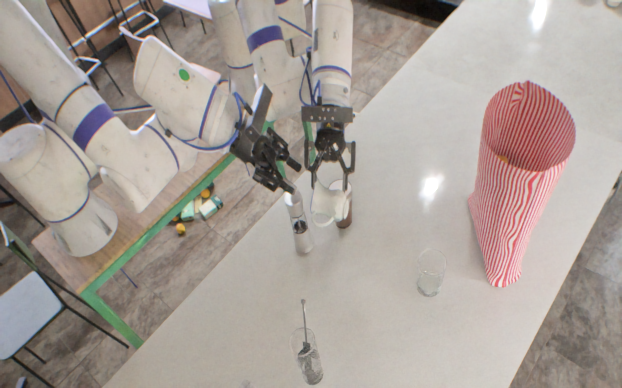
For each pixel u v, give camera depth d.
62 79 0.673
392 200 1.203
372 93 3.168
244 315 1.070
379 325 1.010
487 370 0.924
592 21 1.512
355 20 3.712
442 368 0.938
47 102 0.679
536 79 1.390
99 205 1.181
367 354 0.977
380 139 1.336
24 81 0.662
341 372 0.962
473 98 1.381
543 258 1.048
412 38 3.465
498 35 1.538
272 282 1.111
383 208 1.192
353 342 0.996
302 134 3.029
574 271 2.215
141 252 2.650
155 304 2.436
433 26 3.516
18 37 0.634
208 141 0.773
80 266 1.172
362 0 3.867
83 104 0.694
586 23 1.510
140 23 3.993
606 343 2.004
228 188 2.843
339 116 0.811
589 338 2.026
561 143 0.869
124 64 3.809
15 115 3.509
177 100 0.709
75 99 0.686
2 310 1.931
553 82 1.372
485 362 0.933
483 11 1.628
